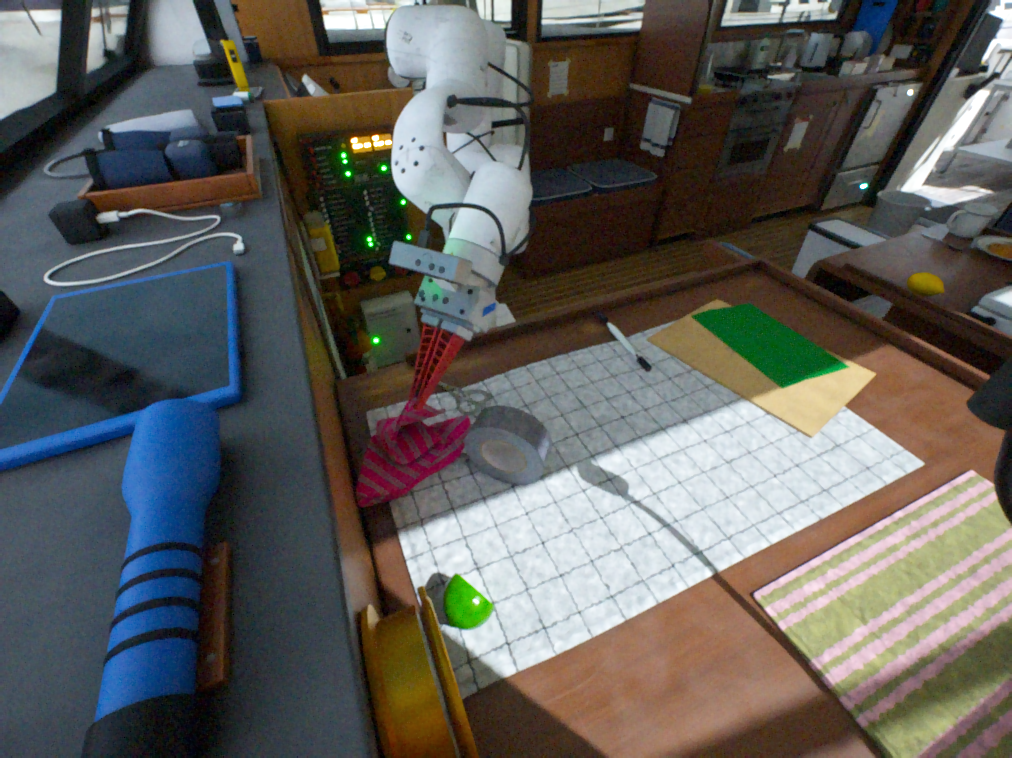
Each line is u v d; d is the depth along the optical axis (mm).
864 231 2258
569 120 2768
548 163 2889
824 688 391
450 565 474
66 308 446
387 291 1833
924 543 486
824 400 644
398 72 641
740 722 374
